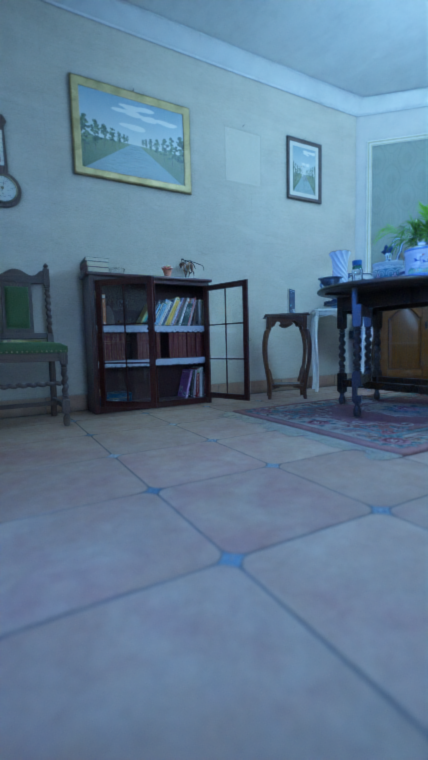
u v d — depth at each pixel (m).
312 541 0.867
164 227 2.975
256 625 0.615
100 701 0.492
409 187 3.805
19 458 1.589
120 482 1.274
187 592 0.700
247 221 3.325
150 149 2.884
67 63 2.596
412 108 3.748
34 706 0.489
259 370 3.472
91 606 0.672
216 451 1.614
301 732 0.448
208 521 0.977
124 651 0.570
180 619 0.632
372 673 0.523
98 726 0.461
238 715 0.469
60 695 0.503
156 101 2.872
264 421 2.186
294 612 0.643
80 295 2.712
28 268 2.549
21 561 0.818
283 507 1.049
